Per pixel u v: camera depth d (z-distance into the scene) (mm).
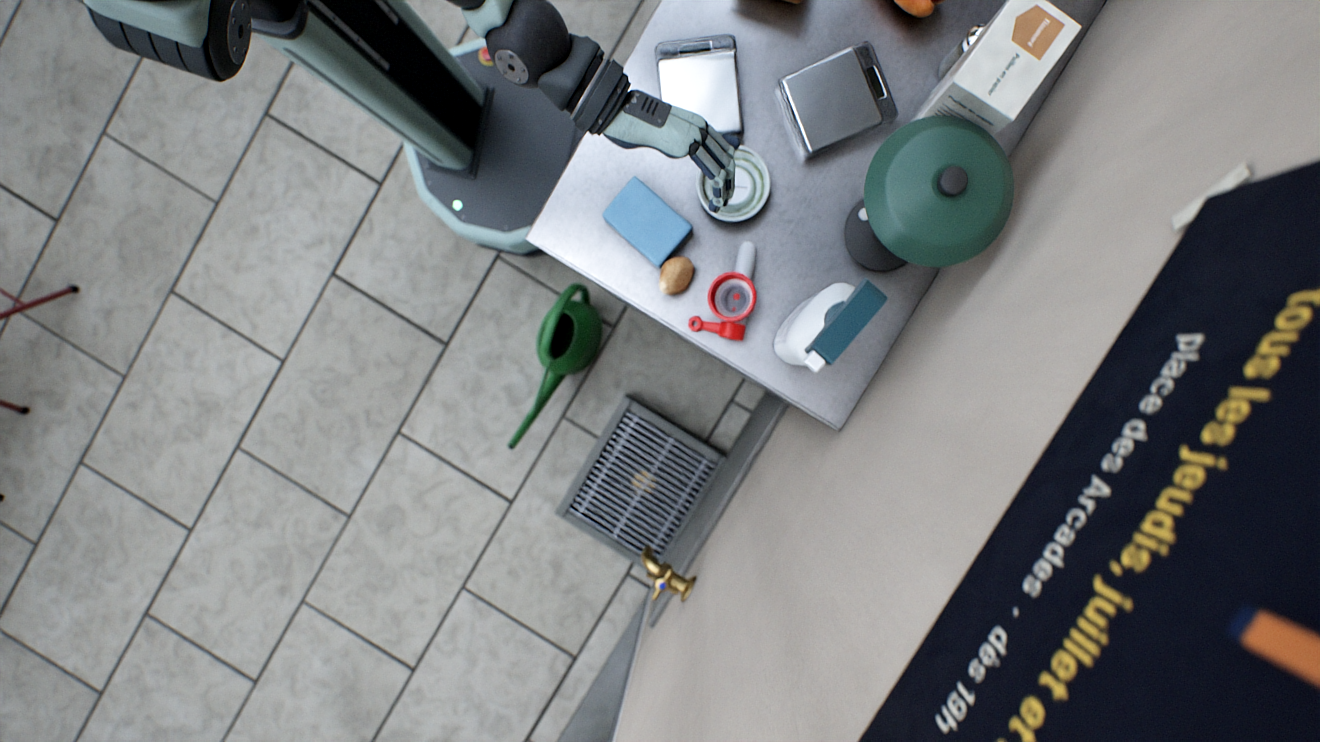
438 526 1710
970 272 631
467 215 1419
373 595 1727
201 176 1689
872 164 555
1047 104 711
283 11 795
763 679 538
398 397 1697
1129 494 260
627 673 1250
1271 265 257
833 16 733
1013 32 520
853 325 486
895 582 413
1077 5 721
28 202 1715
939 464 450
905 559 418
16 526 1760
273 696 1753
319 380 1703
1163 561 227
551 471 1689
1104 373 321
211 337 1711
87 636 1768
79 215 1708
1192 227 321
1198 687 190
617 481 1670
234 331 1709
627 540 1669
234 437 1723
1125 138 465
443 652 1726
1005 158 548
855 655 408
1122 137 471
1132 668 214
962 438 439
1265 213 276
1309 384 212
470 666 1725
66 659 1774
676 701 770
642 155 749
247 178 1685
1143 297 327
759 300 752
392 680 1737
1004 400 413
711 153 528
